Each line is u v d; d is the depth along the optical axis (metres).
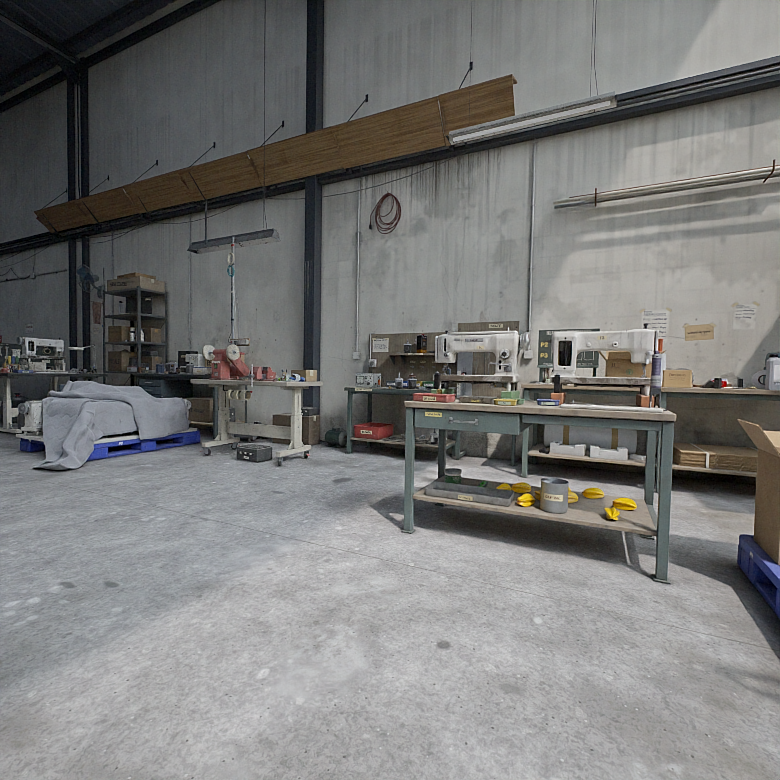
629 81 3.779
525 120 3.329
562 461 4.104
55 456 3.807
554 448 3.625
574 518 1.951
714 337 3.558
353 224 5.052
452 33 4.468
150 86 6.569
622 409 1.835
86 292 7.349
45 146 7.889
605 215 3.889
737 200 3.468
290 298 5.491
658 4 3.669
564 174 4.030
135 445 4.405
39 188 8.015
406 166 4.719
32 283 8.210
